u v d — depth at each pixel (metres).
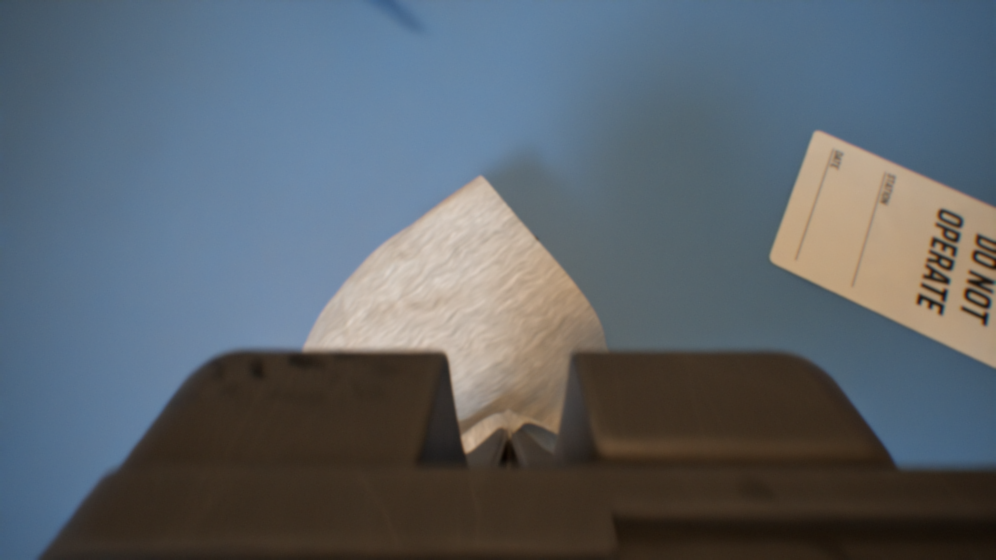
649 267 0.216
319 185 0.220
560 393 0.179
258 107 0.231
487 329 0.161
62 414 0.185
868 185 0.233
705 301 0.212
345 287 0.181
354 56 0.242
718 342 0.207
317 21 0.248
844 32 0.263
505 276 0.166
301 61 0.240
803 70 0.254
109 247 0.206
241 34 0.243
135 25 0.241
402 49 0.245
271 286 0.204
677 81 0.248
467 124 0.234
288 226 0.213
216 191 0.216
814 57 0.257
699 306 0.211
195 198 0.215
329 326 0.176
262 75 0.236
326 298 0.204
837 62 0.257
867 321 0.213
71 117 0.224
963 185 0.237
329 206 0.217
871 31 0.265
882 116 0.248
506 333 0.162
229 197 0.216
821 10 0.268
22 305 0.197
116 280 0.202
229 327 0.198
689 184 0.230
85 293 0.199
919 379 0.206
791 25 0.263
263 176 0.220
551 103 0.240
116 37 0.239
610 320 0.207
